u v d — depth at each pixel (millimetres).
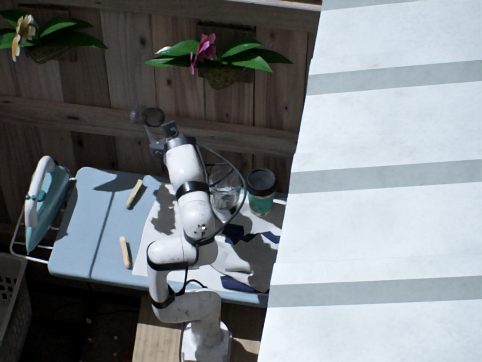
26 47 3175
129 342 3994
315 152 1710
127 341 3996
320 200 1683
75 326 4045
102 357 3955
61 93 3336
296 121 3265
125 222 3224
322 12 1949
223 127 3306
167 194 3285
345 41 1885
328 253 1616
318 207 1676
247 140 3307
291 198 1703
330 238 1632
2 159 3640
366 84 1795
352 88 1804
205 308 2929
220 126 3308
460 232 1568
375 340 1500
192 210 2753
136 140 3451
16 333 3853
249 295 3079
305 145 1762
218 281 3104
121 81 3253
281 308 1580
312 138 1767
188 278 3109
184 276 3113
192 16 2952
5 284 3954
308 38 2999
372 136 1732
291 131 3302
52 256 3151
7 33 3042
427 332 1482
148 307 3242
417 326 1493
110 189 3295
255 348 3163
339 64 1815
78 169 3613
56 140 3515
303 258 1624
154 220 3228
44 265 4043
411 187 1646
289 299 1575
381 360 1477
